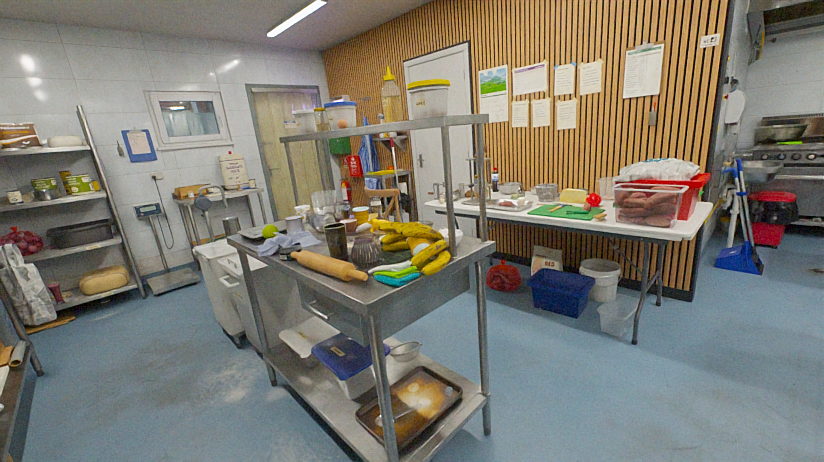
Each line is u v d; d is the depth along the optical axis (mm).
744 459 1324
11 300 2128
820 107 3597
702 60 2073
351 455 1492
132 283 3305
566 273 2552
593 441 1454
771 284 2566
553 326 2292
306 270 1175
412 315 1141
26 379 2241
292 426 1674
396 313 1087
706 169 2189
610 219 1987
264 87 4312
